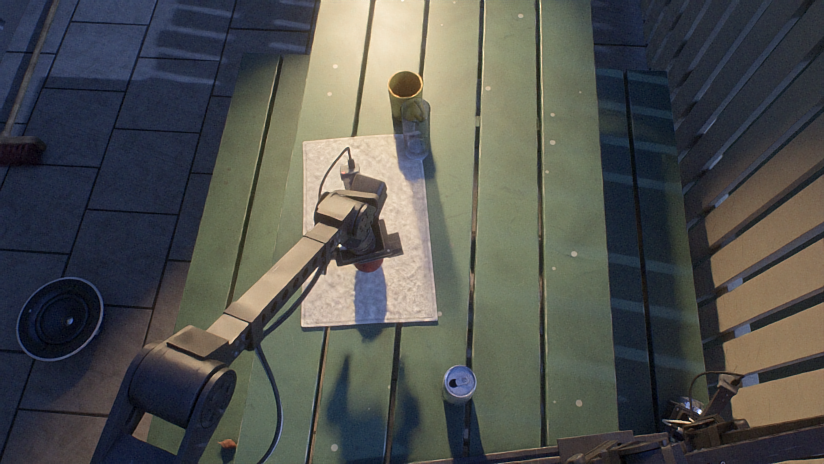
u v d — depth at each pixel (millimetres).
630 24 2335
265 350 1101
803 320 1158
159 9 2423
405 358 1089
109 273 1941
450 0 1455
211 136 2156
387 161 1262
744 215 1411
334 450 1025
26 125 2198
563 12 1431
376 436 1033
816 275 1126
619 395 1330
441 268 1161
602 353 1085
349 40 1409
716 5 1631
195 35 2360
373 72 1367
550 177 1241
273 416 1051
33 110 2226
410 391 1064
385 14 1441
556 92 1332
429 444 1026
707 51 1672
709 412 1156
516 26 1416
